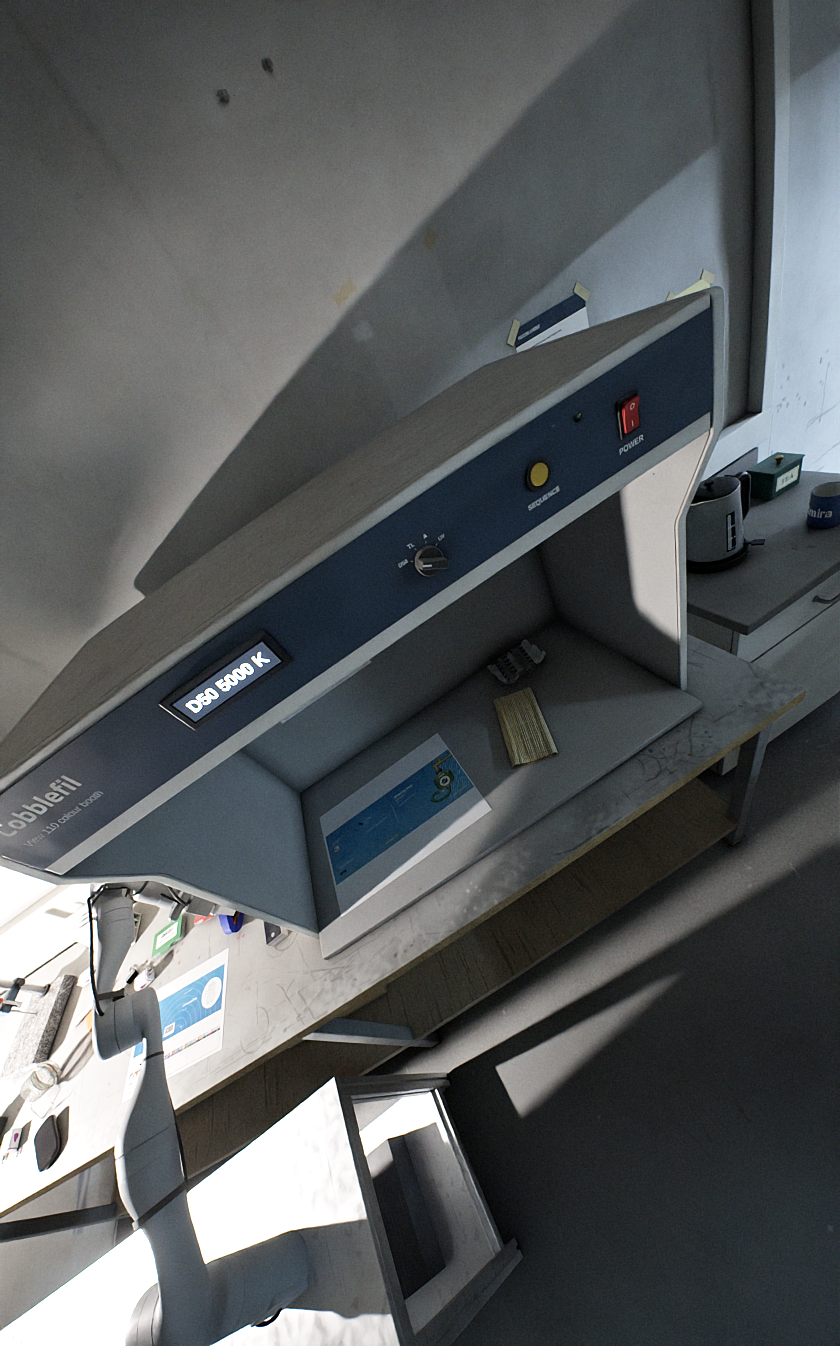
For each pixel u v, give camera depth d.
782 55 0.670
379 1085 0.980
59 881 0.486
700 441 0.491
